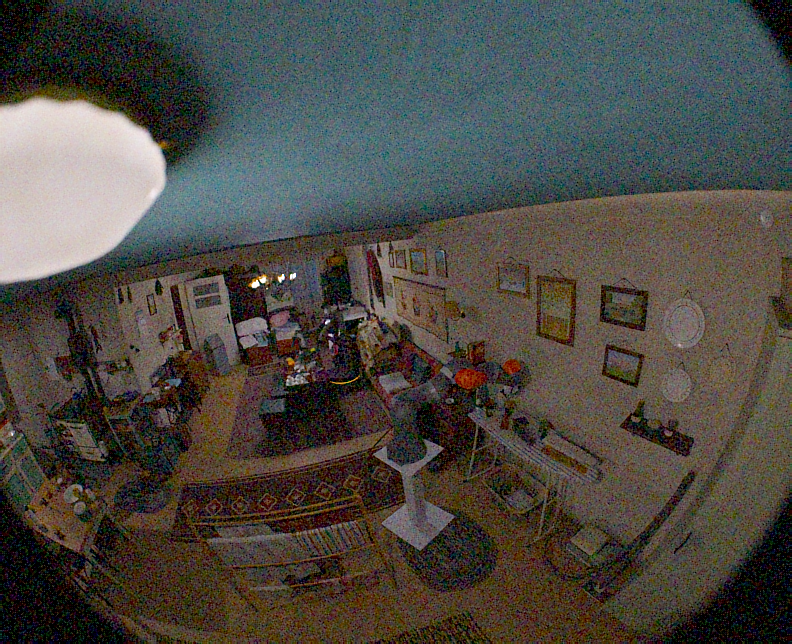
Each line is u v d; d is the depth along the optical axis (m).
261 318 6.021
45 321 1.633
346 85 0.200
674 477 0.729
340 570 1.275
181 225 0.684
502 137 0.369
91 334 2.056
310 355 3.989
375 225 2.544
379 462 2.578
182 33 0.081
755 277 0.452
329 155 0.392
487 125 0.321
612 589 0.598
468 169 0.586
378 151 0.407
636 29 0.086
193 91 0.142
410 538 1.582
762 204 0.369
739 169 0.273
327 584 0.998
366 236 3.413
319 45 0.138
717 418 0.579
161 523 1.269
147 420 2.397
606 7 0.078
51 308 1.703
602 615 0.431
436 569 1.262
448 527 1.660
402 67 0.182
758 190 0.368
